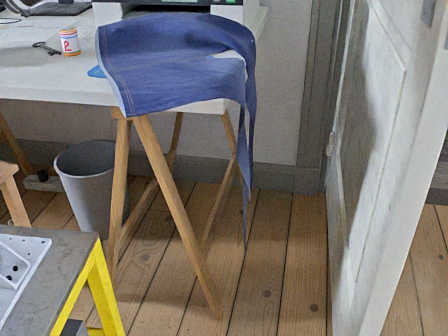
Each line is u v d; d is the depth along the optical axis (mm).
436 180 1778
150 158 927
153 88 783
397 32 734
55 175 1855
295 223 1565
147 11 1068
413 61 578
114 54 928
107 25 969
